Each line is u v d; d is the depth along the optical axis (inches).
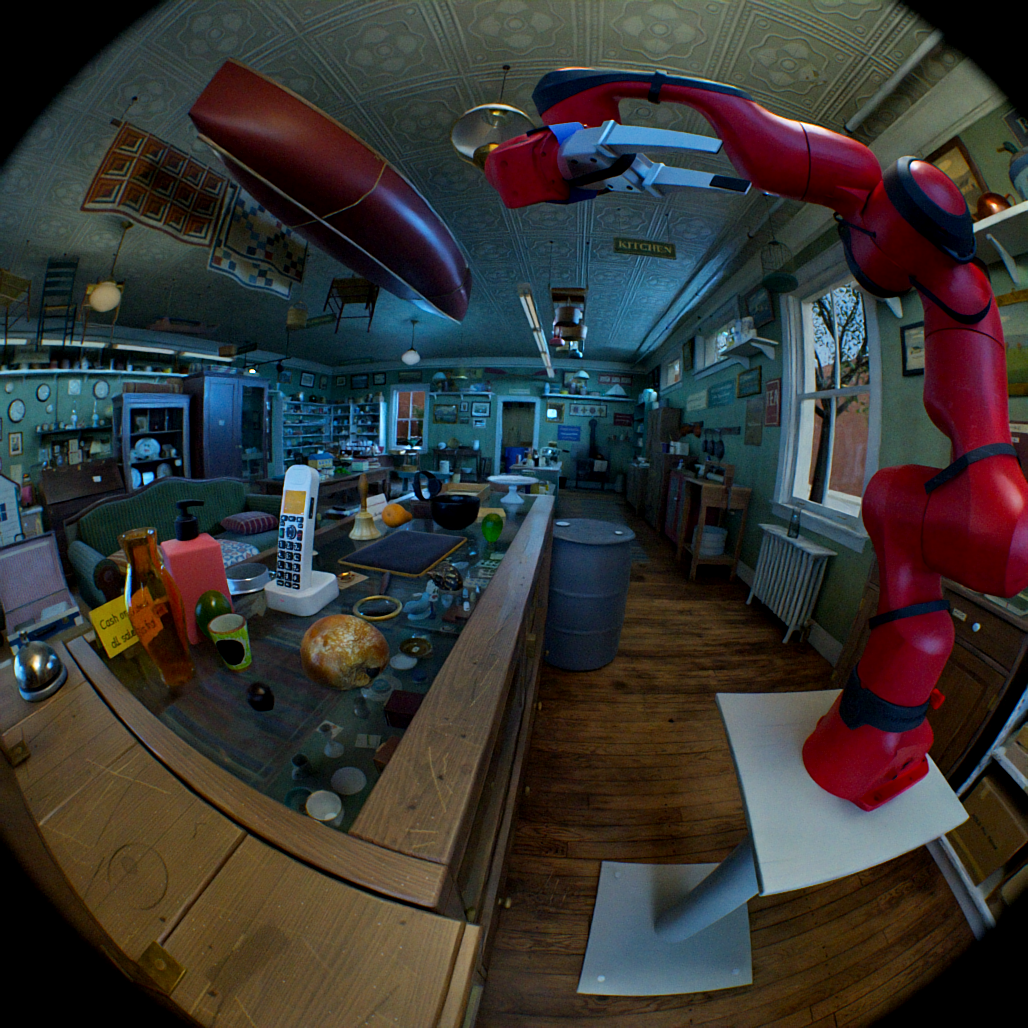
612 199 77.80
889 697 8.16
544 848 29.21
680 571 125.71
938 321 6.47
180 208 31.82
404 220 61.75
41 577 21.33
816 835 7.01
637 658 71.96
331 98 31.63
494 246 112.83
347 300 119.41
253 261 59.46
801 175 7.53
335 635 12.26
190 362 165.18
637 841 29.40
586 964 13.22
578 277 138.42
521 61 29.63
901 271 7.21
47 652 4.47
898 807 6.03
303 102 24.42
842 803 7.98
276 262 66.75
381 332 226.78
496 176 9.07
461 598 42.52
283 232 66.11
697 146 5.01
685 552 142.21
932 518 7.52
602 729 51.01
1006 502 4.21
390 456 271.07
